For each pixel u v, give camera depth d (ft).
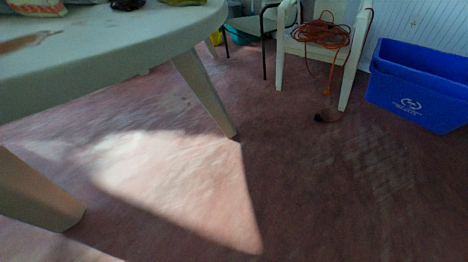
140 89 3.316
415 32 3.250
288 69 4.300
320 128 2.691
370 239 1.576
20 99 0.565
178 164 2.089
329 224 1.656
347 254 1.483
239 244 1.504
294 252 1.478
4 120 0.552
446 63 2.998
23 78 0.560
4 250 1.405
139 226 1.575
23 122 2.513
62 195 1.478
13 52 0.688
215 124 2.657
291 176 2.031
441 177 2.109
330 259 1.452
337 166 2.166
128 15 1.279
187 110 2.889
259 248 1.489
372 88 3.052
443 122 2.519
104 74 0.731
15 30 0.899
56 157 2.090
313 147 2.388
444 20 2.882
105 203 1.714
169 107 2.930
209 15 1.424
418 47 3.182
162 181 1.915
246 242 1.518
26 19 1.072
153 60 0.909
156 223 1.600
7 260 1.359
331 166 2.162
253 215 1.688
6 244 1.435
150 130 2.501
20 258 1.372
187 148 2.280
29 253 1.398
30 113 0.591
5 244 1.435
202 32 1.284
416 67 3.335
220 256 1.436
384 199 1.868
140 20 1.178
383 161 2.256
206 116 2.792
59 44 0.776
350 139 2.537
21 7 1.072
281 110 3.001
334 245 1.529
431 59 3.121
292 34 3.027
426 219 1.729
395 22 3.393
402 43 3.332
